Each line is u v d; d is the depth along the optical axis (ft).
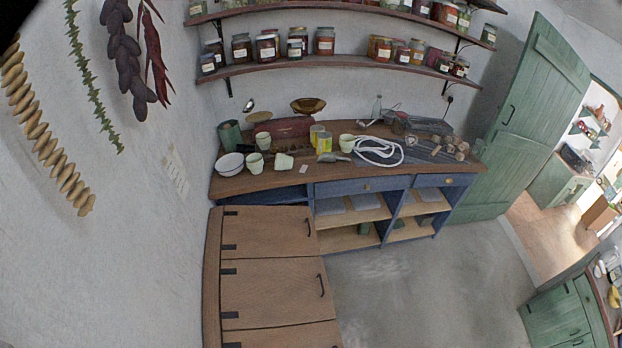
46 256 0.367
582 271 2.688
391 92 3.786
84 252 0.647
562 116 2.814
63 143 0.421
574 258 6.130
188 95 2.047
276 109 3.664
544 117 2.947
